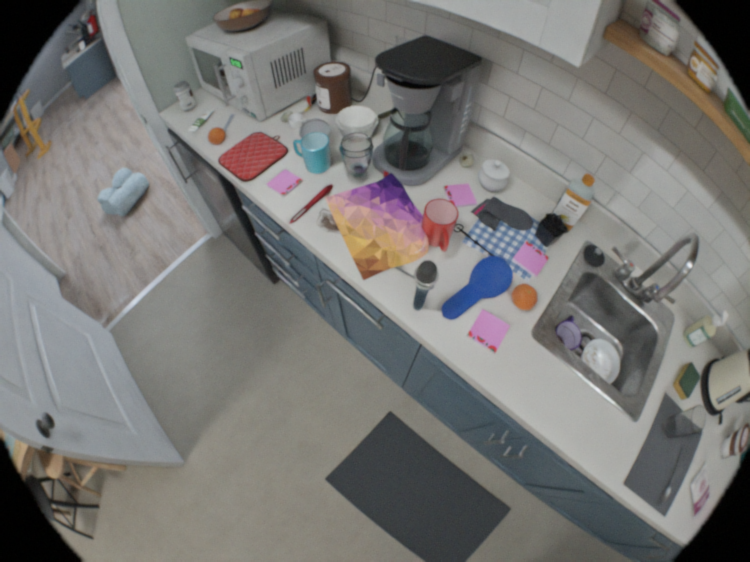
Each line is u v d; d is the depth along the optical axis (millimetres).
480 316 759
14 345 648
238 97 1055
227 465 1376
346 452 1431
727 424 582
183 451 1388
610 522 822
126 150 2425
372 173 972
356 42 1033
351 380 1589
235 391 1546
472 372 709
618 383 793
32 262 1455
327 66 1017
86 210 2111
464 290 786
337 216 896
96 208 2114
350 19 964
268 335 1686
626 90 565
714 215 553
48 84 3067
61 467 881
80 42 2426
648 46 361
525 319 766
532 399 678
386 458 1414
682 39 341
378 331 1106
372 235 869
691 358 701
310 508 1304
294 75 1043
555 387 689
